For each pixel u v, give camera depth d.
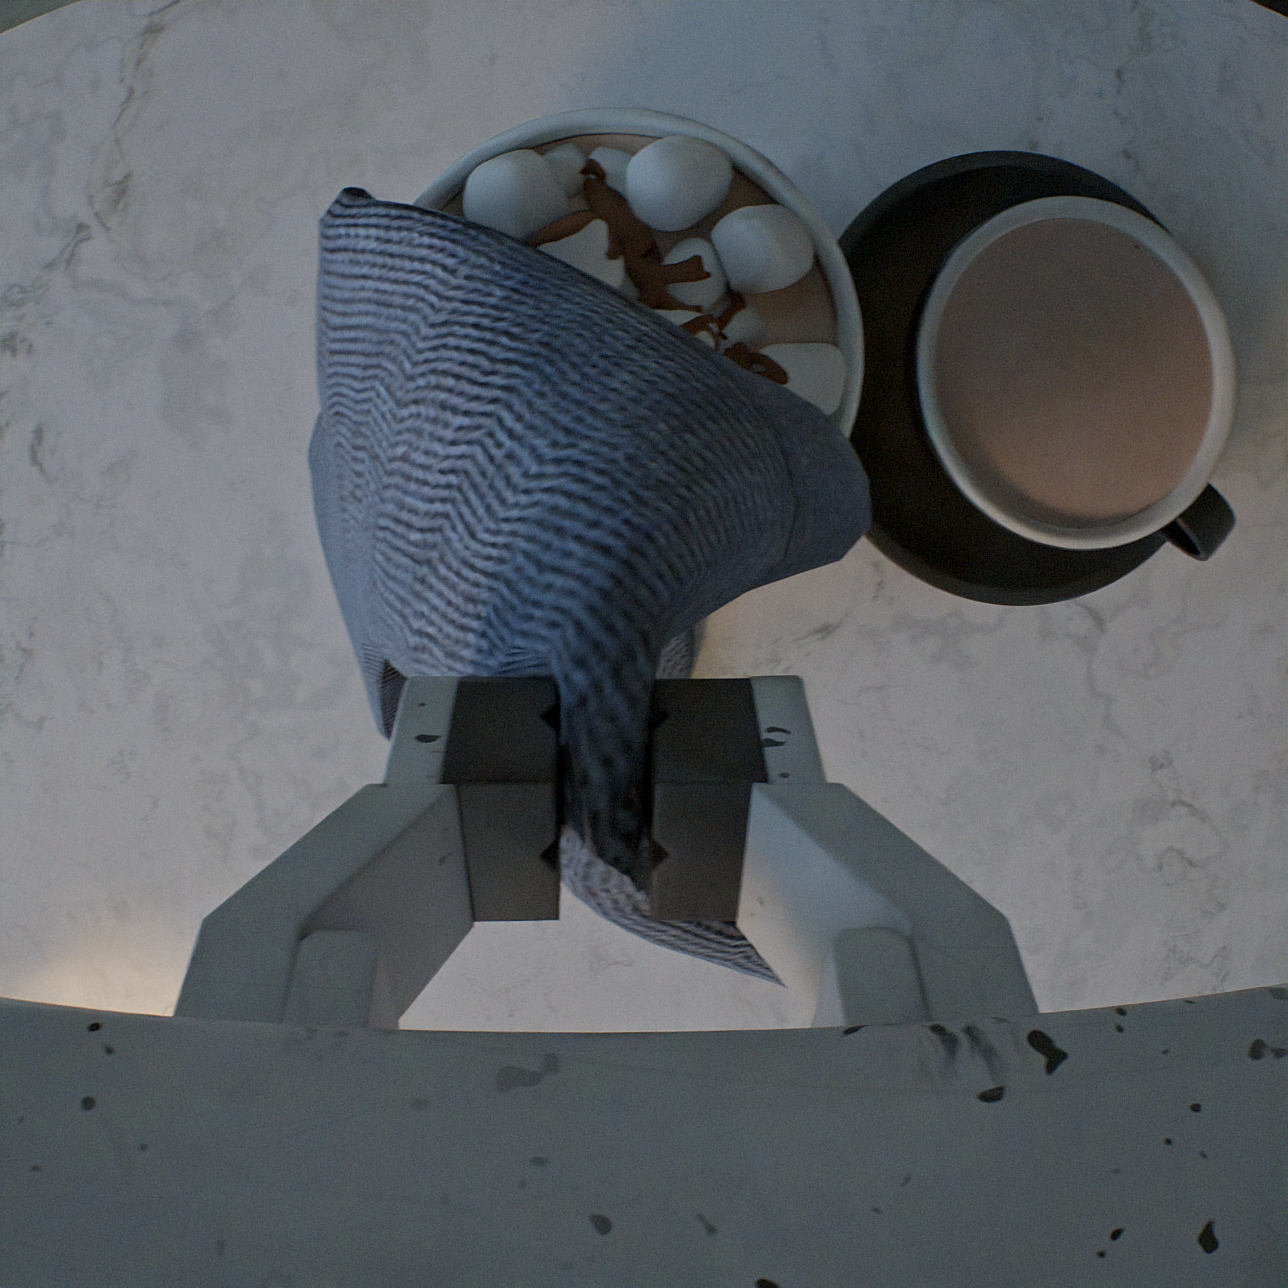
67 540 0.327
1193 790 0.353
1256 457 0.328
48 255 0.307
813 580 0.335
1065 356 0.264
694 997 0.365
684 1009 0.366
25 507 0.325
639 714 0.097
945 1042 0.060
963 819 0.353
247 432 0.322
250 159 0.303
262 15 0.292
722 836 0.095
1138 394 0.266
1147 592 0.337
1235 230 0.311
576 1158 0.053
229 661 0.337
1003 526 0.269
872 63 0.300
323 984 0.071
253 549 0.330
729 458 0.118
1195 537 0.278
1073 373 0.265
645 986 0.364
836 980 0.073
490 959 0.361
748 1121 0.055
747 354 0.191
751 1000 0.366
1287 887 0.363
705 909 0.100
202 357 0.316
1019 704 0.345
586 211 0.179
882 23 0.297
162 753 0.344
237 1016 0.069
